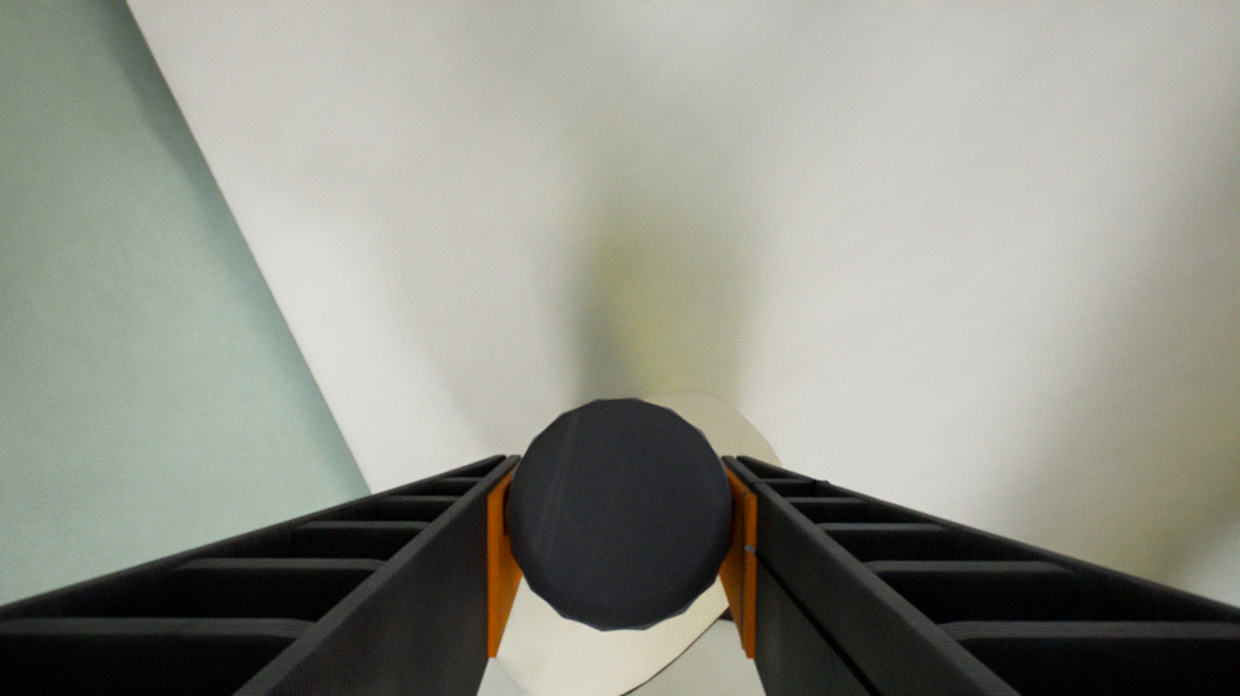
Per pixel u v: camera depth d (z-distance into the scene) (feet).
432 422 0.874
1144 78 0.455
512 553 0.257
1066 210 0.525
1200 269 0.536
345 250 0.703
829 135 0.522
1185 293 0.552
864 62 0.482
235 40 0.568
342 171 0.636
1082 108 0.474
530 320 0.718
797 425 0.745
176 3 0.556
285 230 0.701
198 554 0.165
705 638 0.889
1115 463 0.690
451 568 0.198
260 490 0.834
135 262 0.634
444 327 0.751
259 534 0.183
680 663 0.867
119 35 0.598
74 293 0.580
